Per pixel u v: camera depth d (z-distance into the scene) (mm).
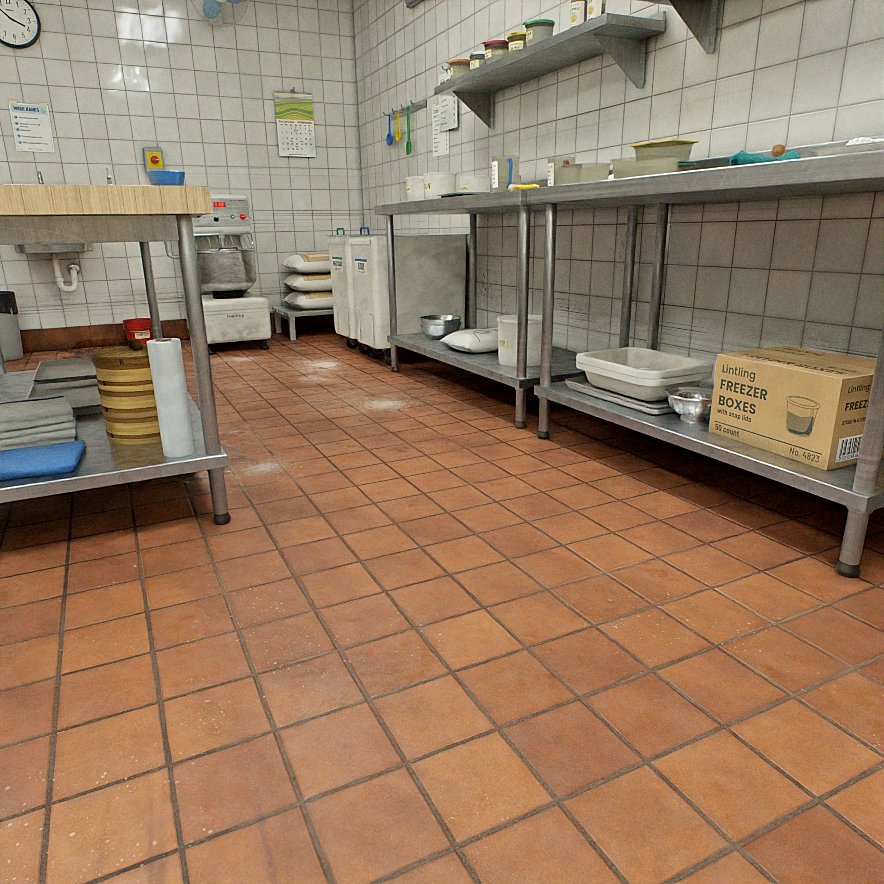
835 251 1992
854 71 1869
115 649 1284
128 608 1424
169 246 4830
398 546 1678
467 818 901
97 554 1669
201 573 1564
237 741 1045
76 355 4463
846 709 1088
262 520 1846
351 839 873
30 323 4585
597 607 1392
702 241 2420
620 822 890
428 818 902
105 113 4449
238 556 1643
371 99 4877
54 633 1340
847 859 833
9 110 4226
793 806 910
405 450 2407
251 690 1161
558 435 2544
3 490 1560
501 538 1709
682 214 2483
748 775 962
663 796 929
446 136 3969
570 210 3056
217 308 4309
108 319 4786
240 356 4309
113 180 4571
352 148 5205
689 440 1829
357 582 1510
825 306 2045
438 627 1333
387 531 1762
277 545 1696
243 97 4780
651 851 848
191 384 3534
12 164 4306
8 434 1801
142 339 4673
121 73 4428
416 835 877
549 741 1032
